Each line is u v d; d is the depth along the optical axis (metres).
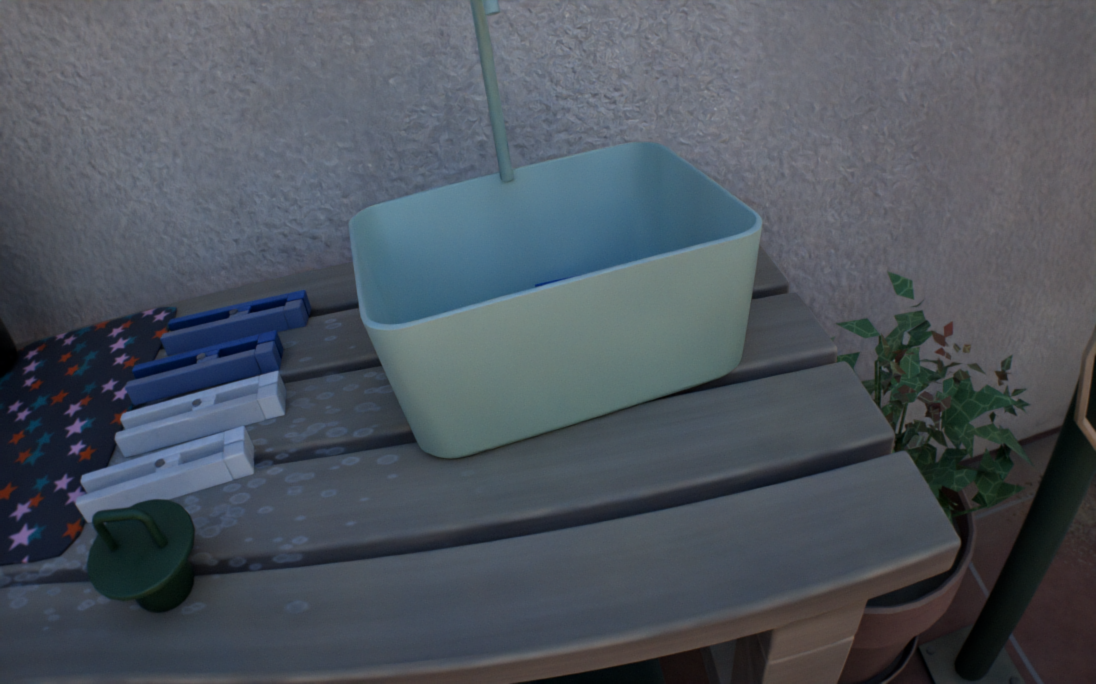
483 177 0.449
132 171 0.556
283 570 0.328
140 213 0.579
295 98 0.549
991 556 0.751
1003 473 0.470
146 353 0.514
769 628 0.290
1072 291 0.755
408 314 0.473
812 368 0.399
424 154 0.591
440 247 0.461
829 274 0.699
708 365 0.389
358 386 0.444
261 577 0.325
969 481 0.584
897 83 0.592
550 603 0.298
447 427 0.360
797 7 0.548
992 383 0.819
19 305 0.605
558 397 0.370
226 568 0.344
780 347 0.418
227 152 0.564
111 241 0.588
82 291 0.610
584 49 0.557
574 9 0.538
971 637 0.606
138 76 0.512
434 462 0.380
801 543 0.302
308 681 0.277
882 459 0.333
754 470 0.346
